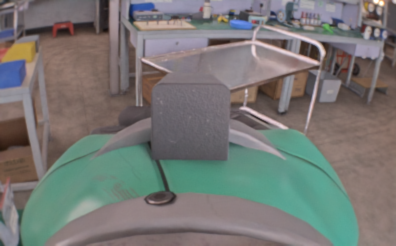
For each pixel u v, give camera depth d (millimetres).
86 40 4885
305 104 3216
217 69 1583
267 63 1757
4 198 493
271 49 2058
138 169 56
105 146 71
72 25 5139
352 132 2748
